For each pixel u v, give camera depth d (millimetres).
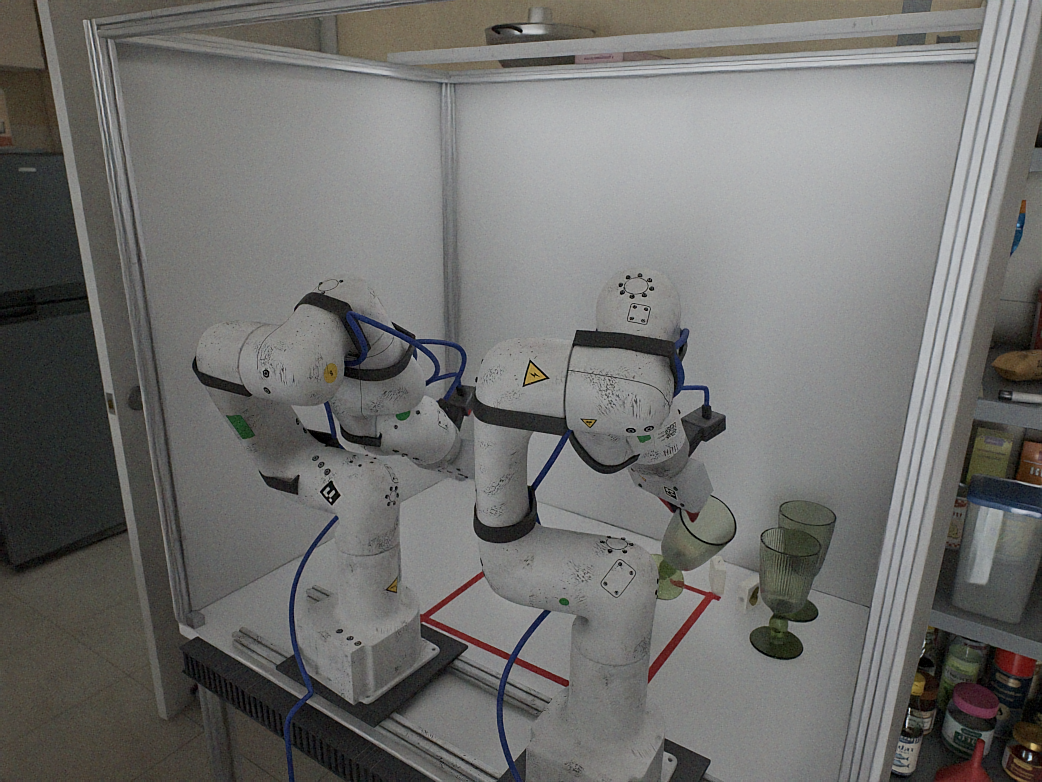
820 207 1041
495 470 664
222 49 954
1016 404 1091
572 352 627
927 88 936
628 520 1359
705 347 1190
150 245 944
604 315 651
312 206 1144
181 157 956
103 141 876
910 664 660
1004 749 1427
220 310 1045
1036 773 1329
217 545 1116
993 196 401
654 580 697
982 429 1458
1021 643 1165
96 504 3002
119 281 1780
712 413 958
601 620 694
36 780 1928
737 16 1592
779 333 1117
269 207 1080
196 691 2168
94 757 2002
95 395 2916
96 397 2921
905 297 1009
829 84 996
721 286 1150
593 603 689
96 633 2504
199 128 969
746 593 1111
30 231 2619
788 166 1051
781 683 978
